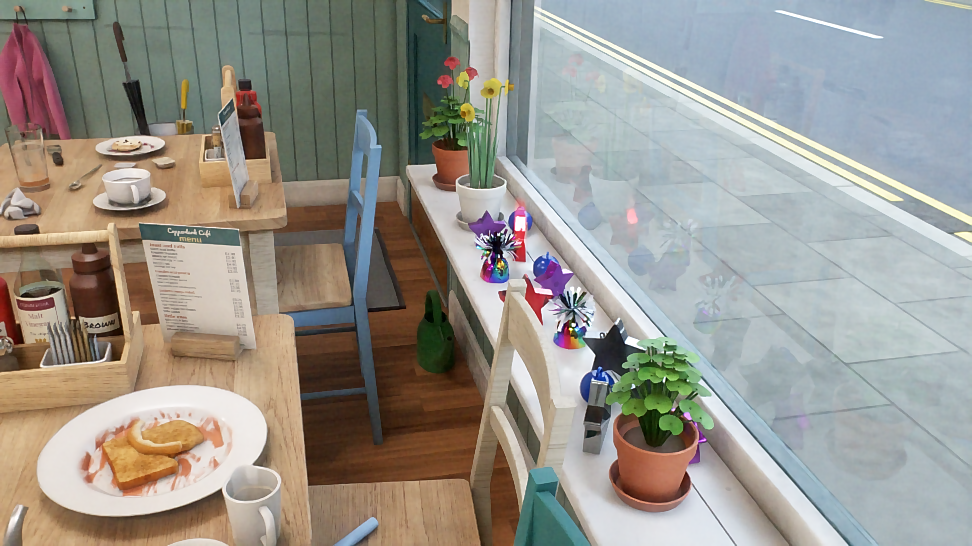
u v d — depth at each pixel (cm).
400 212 400.6
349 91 389.0
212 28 364.8
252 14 366.3
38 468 104.3
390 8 378.5
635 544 115.2
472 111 201.7
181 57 366.6
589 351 161.7
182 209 190.5
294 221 387.2
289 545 96.7
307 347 285.2
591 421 128.6
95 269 123.1
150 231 125.4
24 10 343.7
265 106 383.0
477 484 151.6
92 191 199.5
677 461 116.8
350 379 267.8
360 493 150.1
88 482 104.2
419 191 241.3
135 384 125.9
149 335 139.1
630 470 120.0
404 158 389.5
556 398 107.7
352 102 391.4
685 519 120.0
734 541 116.3
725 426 131.9
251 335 132.9
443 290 319.7
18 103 349.7
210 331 133.4
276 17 369.0
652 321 162.9
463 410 253.7
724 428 131.7
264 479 97.8
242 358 133.2
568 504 187.7
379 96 393.1
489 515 155.0
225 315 131.5
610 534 116.8
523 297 135.2
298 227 380.8
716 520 120.1
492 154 208.8
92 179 207.1
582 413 143.0
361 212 230.2
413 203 375.5
